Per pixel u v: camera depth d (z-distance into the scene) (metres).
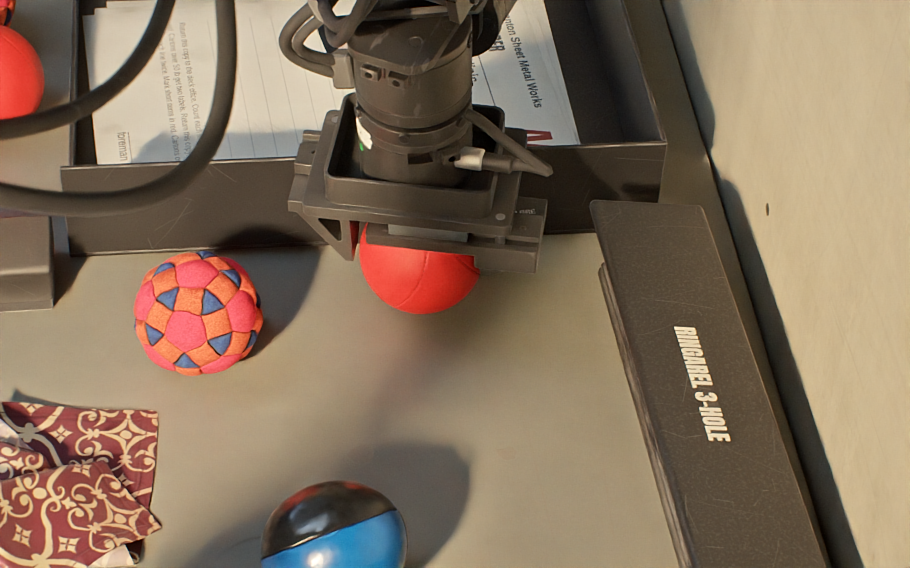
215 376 1.054
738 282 1.127
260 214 1.108
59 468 0.976
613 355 1.080
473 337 1.085
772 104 1.072
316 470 1.011
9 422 1.017
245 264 1.117
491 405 1.050
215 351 1.021
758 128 1.102
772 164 1.077
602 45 1.259
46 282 1.072
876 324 0.913
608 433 1.039
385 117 0.964
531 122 1.212
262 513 0.989
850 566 0.966
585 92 1.239
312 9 0.932
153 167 1.076
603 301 1.110
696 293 1.036
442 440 1.030
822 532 1.010
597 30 1.272
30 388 1.041
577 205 1.133
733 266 1.136
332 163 1.012
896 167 0.877
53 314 1.081
